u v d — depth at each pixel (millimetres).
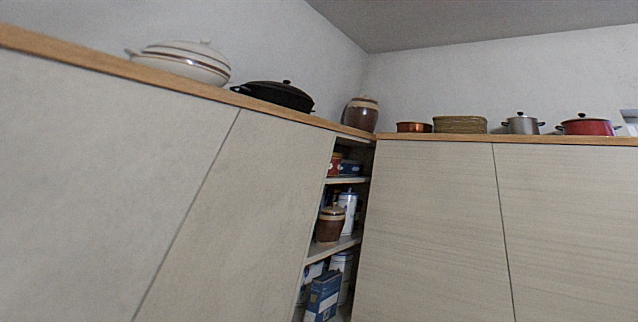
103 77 425
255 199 637
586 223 740
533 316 671
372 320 784
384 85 1701
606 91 1190
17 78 349
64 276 358
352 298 1003
